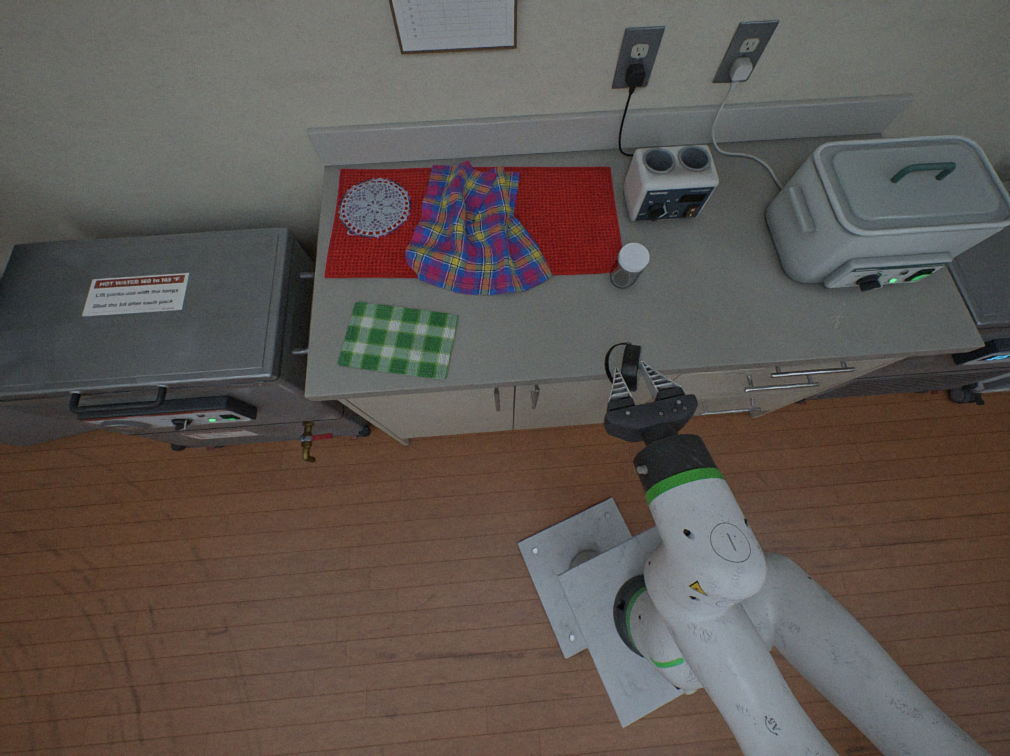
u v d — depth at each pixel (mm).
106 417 1048
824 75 980
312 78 894
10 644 1503
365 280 975
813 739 483
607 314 948
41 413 1087
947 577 1583
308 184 1165
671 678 673
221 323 1007
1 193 1111
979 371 1463
